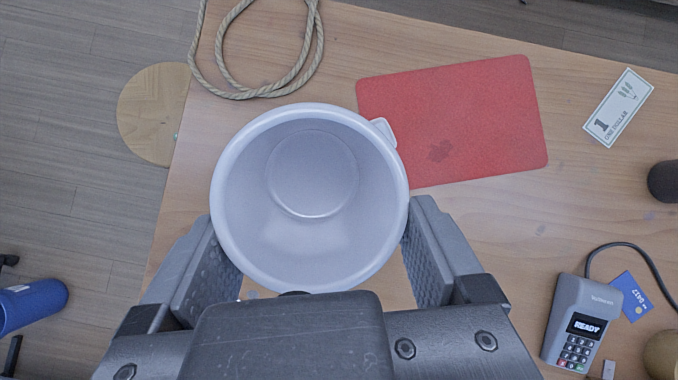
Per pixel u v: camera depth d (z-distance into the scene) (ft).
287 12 1.764
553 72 1.783
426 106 1.746
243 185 0.439
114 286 4.854
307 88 1.746
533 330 1.710
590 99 1.780
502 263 1.724
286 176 0.660
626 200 1.757
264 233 0.473
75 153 4.938
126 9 5.067
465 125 1.746
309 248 0.507
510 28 5.200
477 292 0.245
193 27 5.078
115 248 4.882
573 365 1.619
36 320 4.399
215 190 0.336
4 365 4.761
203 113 1.726
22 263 4.839
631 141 1.774
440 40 1.777
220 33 1.714
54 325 4.806
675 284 1.740
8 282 4.821
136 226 4.905
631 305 1.724
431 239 0.307
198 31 1.801
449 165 1.733
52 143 4.937
